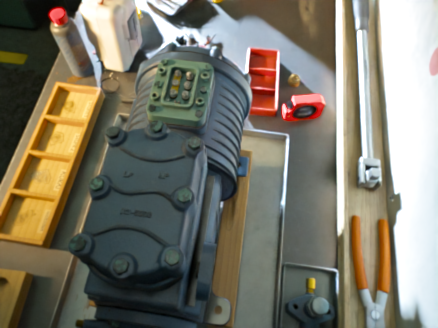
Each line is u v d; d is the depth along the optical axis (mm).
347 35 716
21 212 760
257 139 854
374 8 747
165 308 400
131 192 362
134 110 569
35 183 790
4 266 723
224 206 673
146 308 423
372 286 506
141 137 395
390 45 634
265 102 902
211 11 1045
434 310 404
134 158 382
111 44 855
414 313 444
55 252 736
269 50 944
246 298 697
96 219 353
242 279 713
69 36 812
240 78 579
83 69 907
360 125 623
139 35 942
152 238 344
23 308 689
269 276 716
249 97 605
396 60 600
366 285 493
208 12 1044
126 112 888
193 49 566
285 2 1065
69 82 927
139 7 1050
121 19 823
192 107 492
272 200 787
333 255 738
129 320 419
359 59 667
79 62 883
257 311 687
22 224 749
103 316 435
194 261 454
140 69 596
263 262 728
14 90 1977
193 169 380
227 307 587
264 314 685
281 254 709
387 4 676
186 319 459
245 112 640
